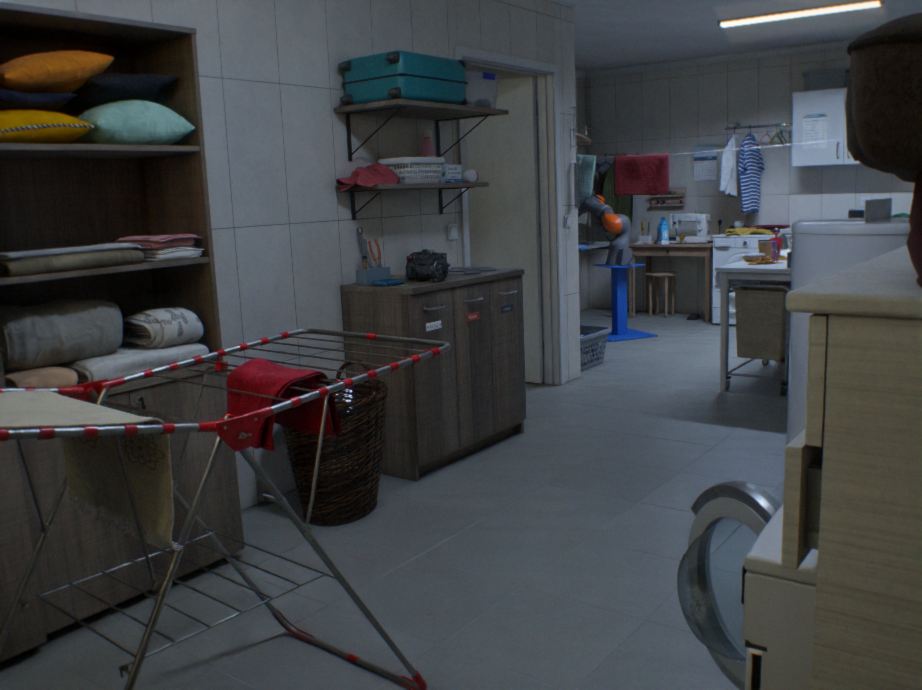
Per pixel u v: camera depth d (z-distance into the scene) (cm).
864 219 310.0
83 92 263.2
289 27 359.9
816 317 84.9
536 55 518.5
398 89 364.9
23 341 248.3
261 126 352.2
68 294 287.5
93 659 241.6
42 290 279.9
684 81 835.3
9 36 262.8
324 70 378.3
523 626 253.0
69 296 287.9
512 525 331.8
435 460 404.9
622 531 321.1
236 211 345.4
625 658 232.7
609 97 886.5
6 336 245.9
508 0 490.0
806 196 784.1
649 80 857.0
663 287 886.6
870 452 83.8
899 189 734.9
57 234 282.7
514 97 549.9
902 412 81.3
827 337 85.3
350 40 389.9
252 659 239.8
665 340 723.4
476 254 591.2
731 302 779.1
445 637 248.5
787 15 607.0
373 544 318.7
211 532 228.3
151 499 161.3
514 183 561.2
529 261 564.1
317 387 196.9
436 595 275.5
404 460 390.4
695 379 571.4
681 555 297.4
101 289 297.4
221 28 332.0
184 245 285.6
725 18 630.8
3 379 231.7
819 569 88.9
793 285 329.2
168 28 269.2
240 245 348.4
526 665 231.6
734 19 630.1
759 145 802.1
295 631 251.4
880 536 84.5
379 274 396.4
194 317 290.7
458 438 408.5
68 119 247.6
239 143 343.8
